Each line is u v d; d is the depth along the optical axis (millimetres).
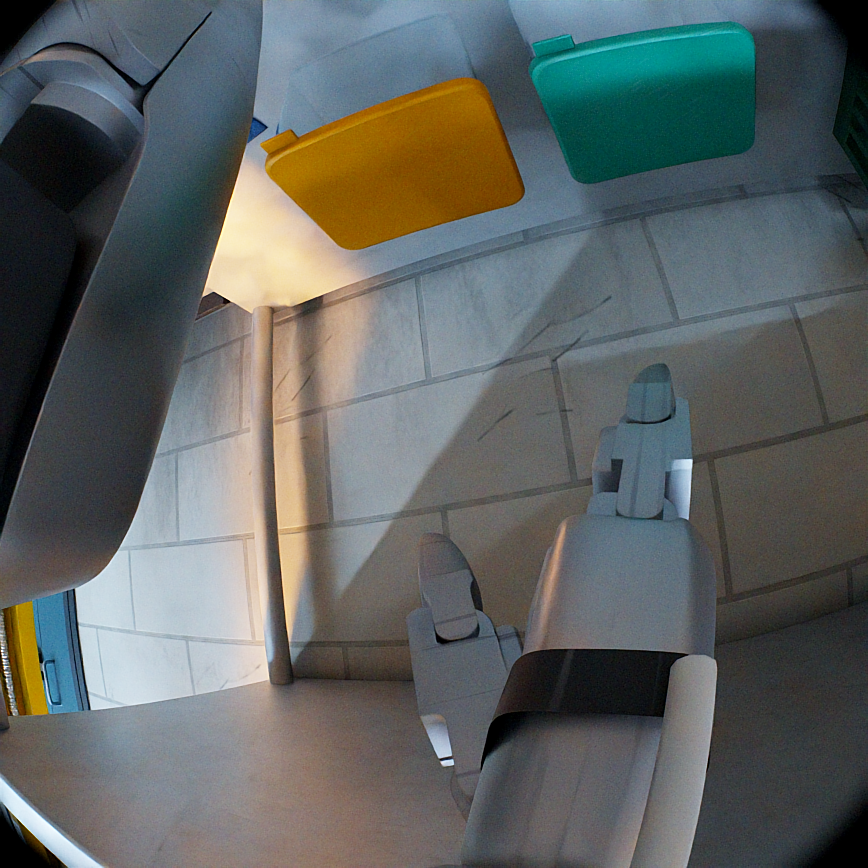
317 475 910
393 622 803
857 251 609
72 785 245
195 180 107
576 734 73
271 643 790
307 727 506
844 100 425
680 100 354
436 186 472
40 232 68
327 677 826
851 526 559
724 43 279
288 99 458
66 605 1163
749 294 684
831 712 249
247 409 1005
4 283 59
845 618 482
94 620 1112
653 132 399
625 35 300
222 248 754
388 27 419
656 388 159
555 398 777
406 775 349
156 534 1053
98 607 1110
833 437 595
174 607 994
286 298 935
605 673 74
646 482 118
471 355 843
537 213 771
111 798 244
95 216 93
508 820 67
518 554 752
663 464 122
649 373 174
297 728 501
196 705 589
